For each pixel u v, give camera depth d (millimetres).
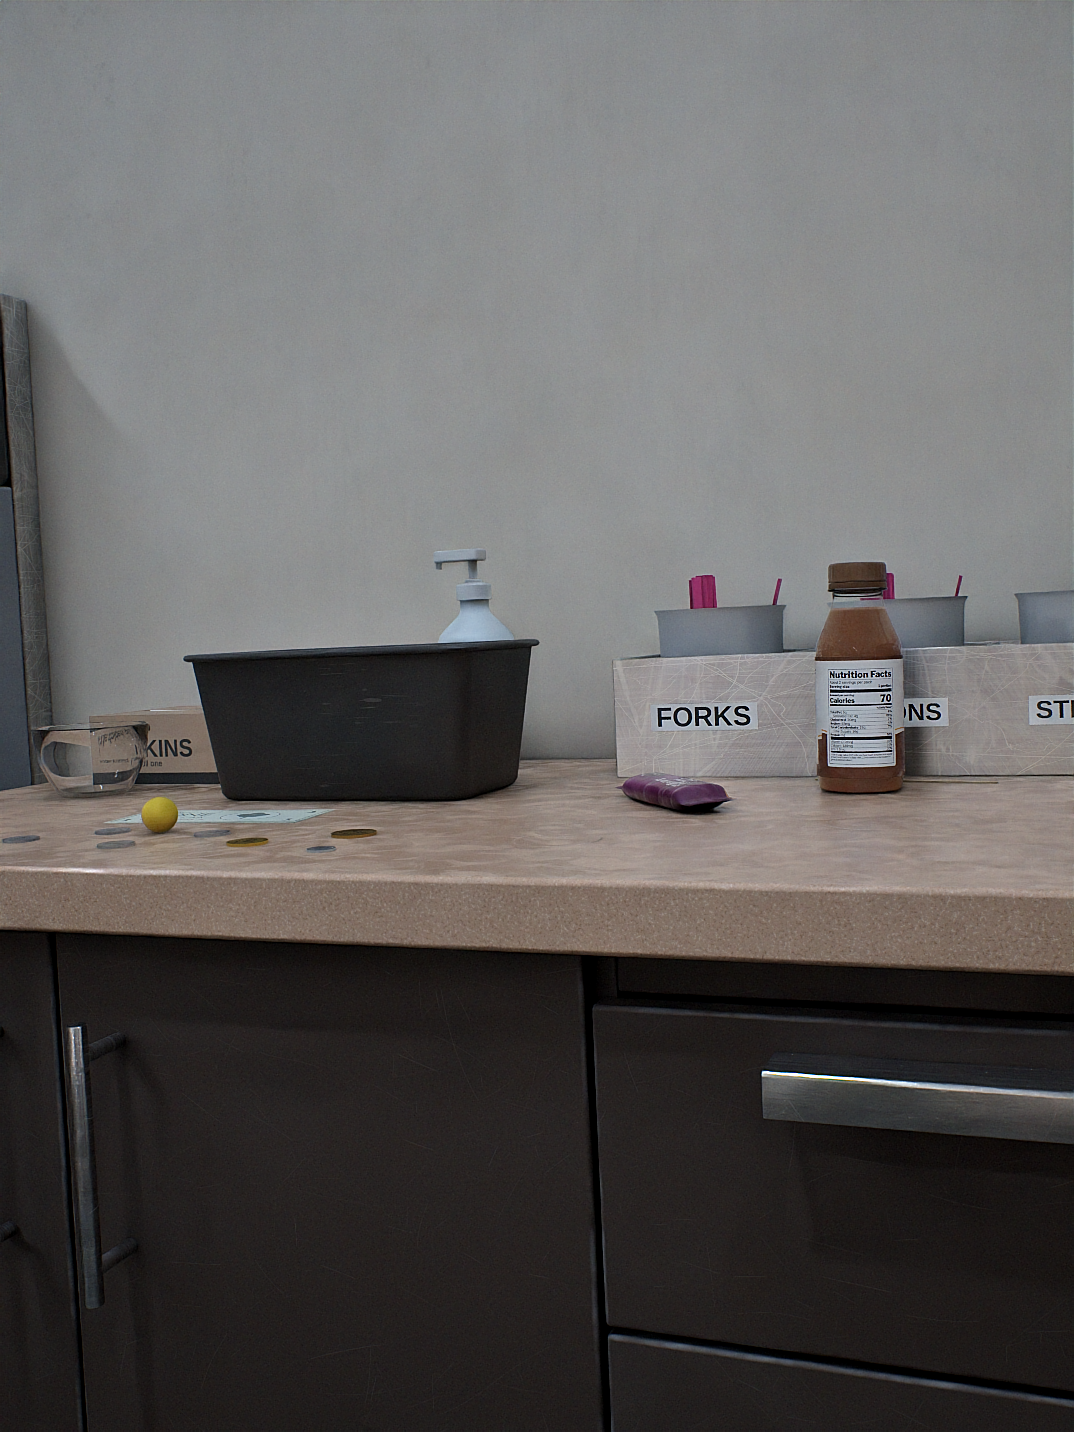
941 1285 699
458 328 1402
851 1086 674
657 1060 744
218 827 995
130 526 1557
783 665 1143
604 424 1355
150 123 1512
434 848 853
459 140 1388
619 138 1330
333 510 1465
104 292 1548
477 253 1389
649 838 854
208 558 1524
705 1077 735
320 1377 833
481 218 1385
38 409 1590
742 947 698
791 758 1146
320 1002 815
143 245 1526
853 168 1256
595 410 1357
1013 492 1227
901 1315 707
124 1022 866
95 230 1547
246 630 1513
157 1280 871
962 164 1223
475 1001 780
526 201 1367
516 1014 771
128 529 1558
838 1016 712
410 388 1425
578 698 1383
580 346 1358
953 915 660
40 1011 889
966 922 659
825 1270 719
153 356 1531
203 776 1306
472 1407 798
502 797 1096
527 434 1383
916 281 1244
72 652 1596
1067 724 1069
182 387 1521
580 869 756
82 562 1583
